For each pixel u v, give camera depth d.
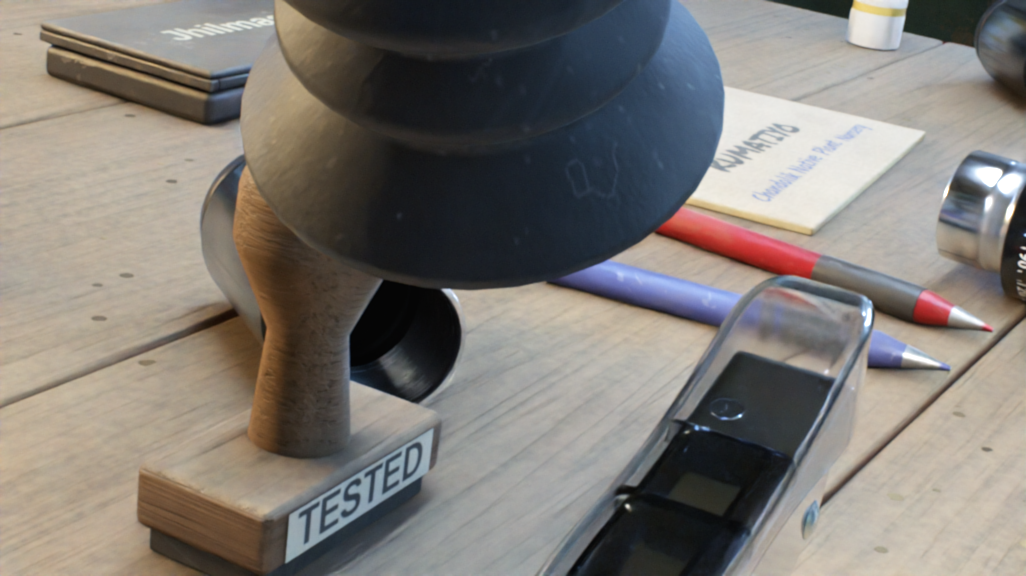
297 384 0.285
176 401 0.343
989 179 0.459
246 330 0.381
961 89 0.718
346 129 0.081
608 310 0.421
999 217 0.455
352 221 0.080
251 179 0.273
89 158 0.483
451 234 0.079
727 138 0.581
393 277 0.080
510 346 0.392
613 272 0.425
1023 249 0.447
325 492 0.282
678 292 0.419
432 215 0.079
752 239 0.464
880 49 0.775
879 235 0.508
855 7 0.777
